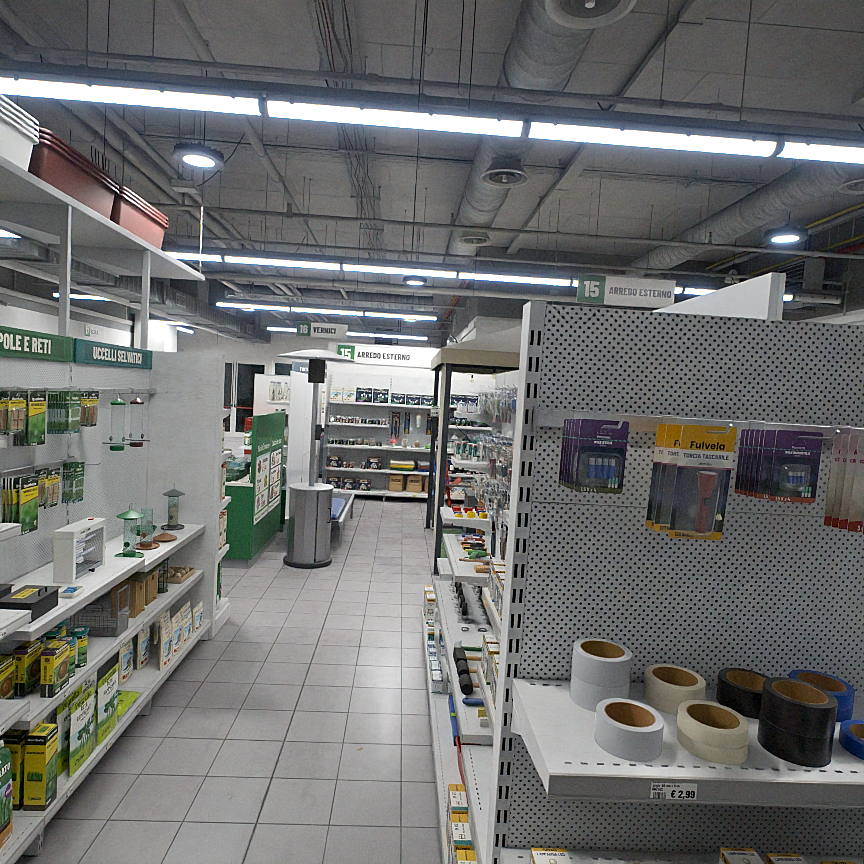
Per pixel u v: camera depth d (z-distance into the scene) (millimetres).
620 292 5610
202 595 4281
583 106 5335
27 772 2312
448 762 2787
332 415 10407
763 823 1250
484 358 5990
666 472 1052
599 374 1170
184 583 3963
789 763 964
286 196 6475
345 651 4251
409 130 6026
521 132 3395
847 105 5055
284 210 9042
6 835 2134
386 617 4937
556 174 6638
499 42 4449
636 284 5612
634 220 8511
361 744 3147
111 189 4105
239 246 9102
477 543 4009
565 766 920
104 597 3630
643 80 4619
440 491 6123
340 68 4694
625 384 1174
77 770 2576
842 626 1296
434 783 2868
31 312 12185
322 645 4328
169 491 4053
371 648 4326
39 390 2821
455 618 3627
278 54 4790
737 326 1176
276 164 7176
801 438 1010
